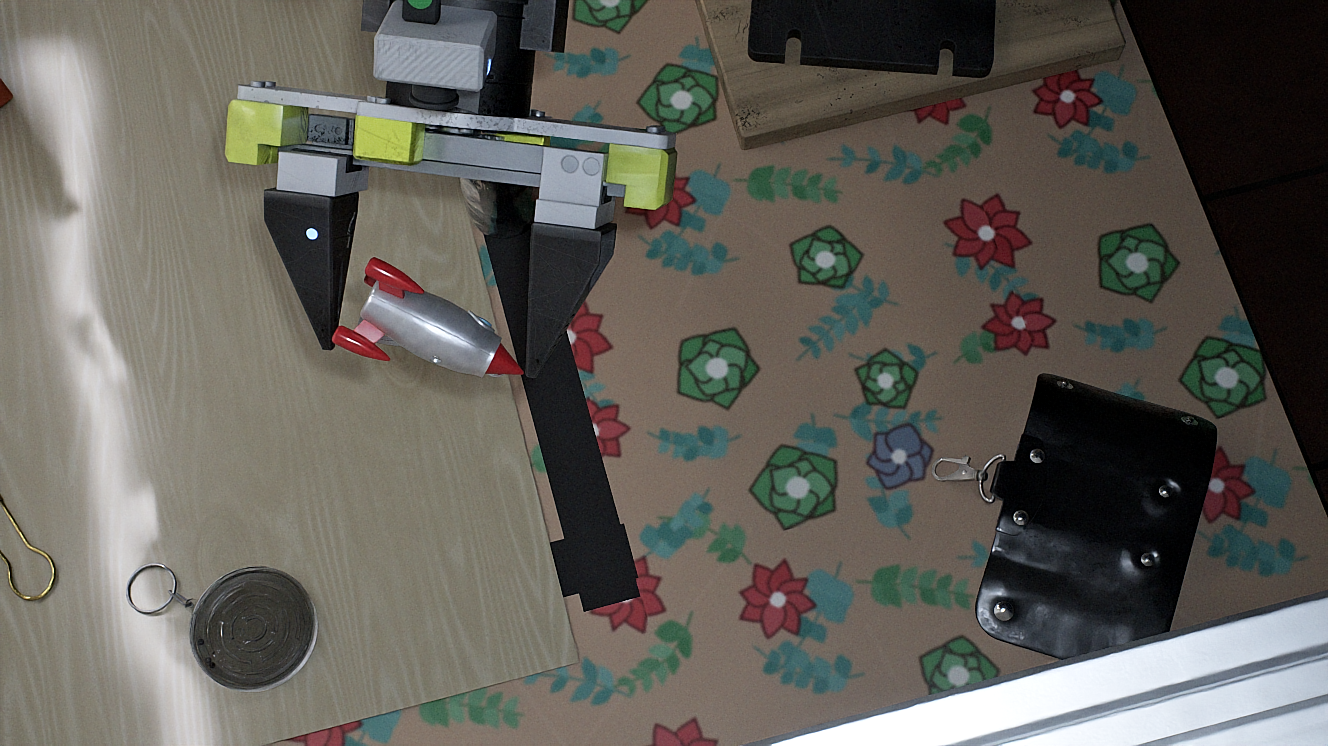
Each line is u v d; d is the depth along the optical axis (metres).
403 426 0.935
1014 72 0.982
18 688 0.892
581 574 0.908
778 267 0.963
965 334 0.948
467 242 0.969
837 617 0.898
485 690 0.889
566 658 0.892
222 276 0.965
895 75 0.980
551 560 0.909
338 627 0.899
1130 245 0.964
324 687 0.889
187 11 1.020
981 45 0.975
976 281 0.958
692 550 0.911
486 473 0.925
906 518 0.915
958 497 0.918
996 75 0.980
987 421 0.932
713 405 0.937
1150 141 0.984
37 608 0.905
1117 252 0.962
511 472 0.925
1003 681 0.234
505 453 0.929
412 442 0.932
